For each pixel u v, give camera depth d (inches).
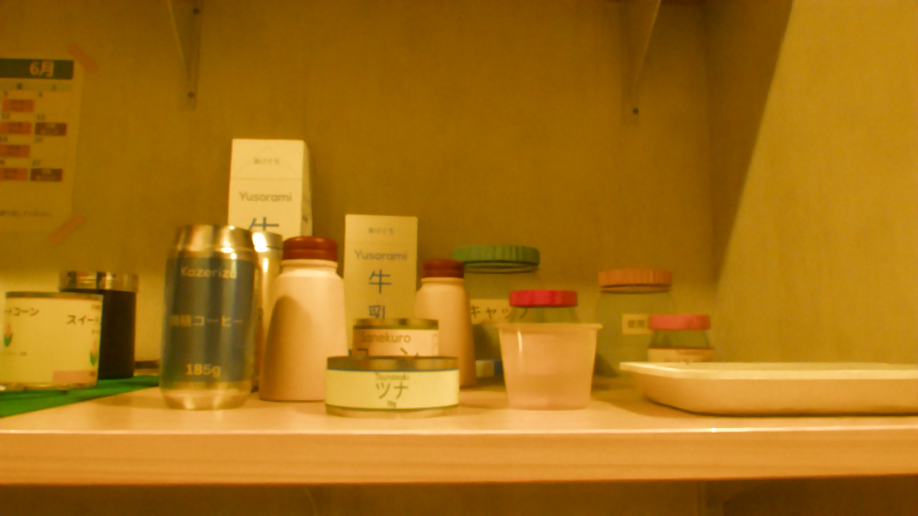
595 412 14.90
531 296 20.73
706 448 12.25
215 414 13.88
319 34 31.56
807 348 24.29
